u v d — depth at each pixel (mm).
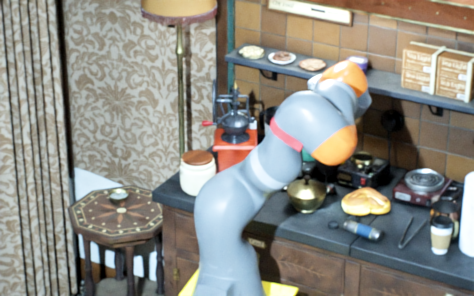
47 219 4629
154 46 4421
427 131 3971
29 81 4319
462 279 3470
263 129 4166
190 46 4343
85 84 4666
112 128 4689
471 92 3717
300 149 3128
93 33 4545
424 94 3784
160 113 4535
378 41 3928
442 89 3761
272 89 4211
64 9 4562
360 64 3877
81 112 4733
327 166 3949
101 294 4697
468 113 3869
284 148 3165
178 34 4143
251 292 3478
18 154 4351
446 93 3759
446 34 3796
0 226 4437
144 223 4420
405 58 3788
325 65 3968
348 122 3155
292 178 3235
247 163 3264
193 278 3716
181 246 4006
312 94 3118
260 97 4251
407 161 4055
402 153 4053
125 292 4710
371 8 3335
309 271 3776
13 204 4387
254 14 4126
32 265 4554
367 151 4118
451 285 3534
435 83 3765
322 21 4001
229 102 4349
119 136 4685
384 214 3797
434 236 3552
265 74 4201
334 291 3759
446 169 3992
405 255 3573
